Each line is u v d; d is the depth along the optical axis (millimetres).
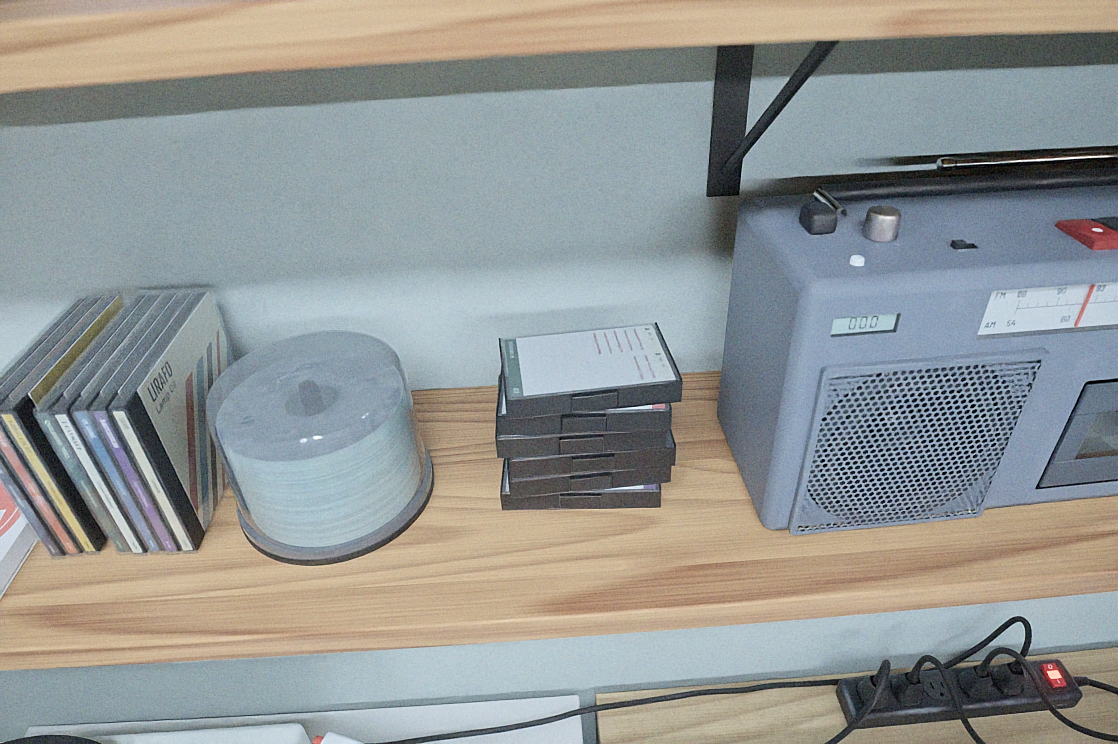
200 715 888
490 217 526
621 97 481
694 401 580
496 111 482
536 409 432
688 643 849
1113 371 399
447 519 485
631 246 545
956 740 801
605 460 463
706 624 429
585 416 445
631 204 525
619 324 585
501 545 464
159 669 827
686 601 422
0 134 470
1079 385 403
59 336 466
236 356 583
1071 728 804
